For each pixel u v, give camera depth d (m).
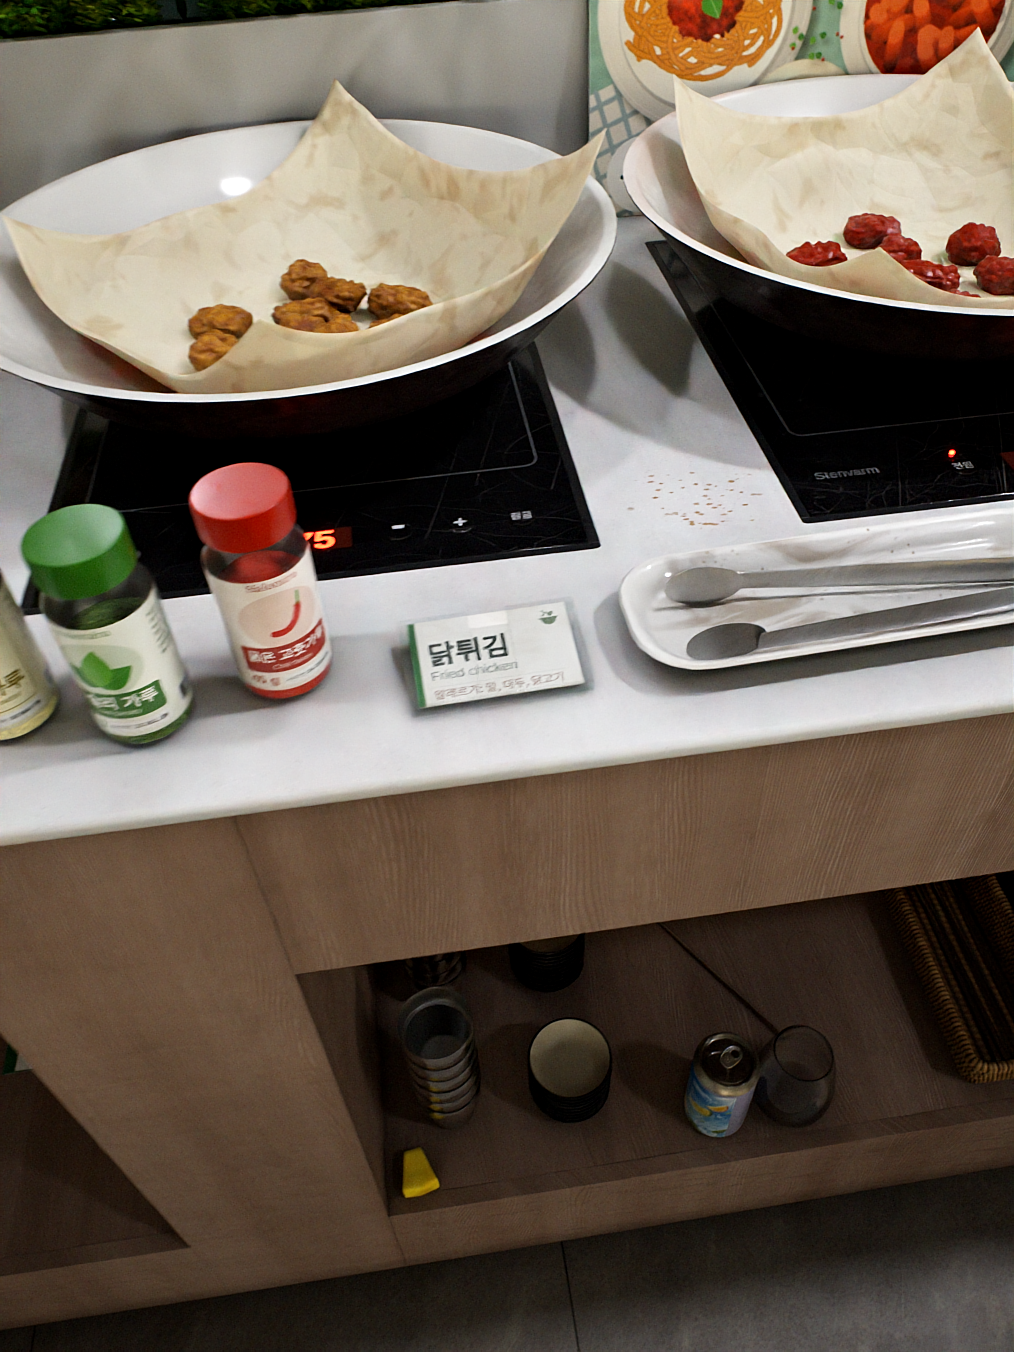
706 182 0.838
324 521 0.669
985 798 0.636
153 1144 0.833
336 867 0.593
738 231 0.766
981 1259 1.147
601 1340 1.107
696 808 0.601
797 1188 1.159
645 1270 1.153
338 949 0.658
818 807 0.618
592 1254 1.167
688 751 0.529
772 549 0.605
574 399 0.763
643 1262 1.159
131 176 0.852
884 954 1.219
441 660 0.560
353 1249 1.096
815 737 0.536
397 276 0.859
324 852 0.581
